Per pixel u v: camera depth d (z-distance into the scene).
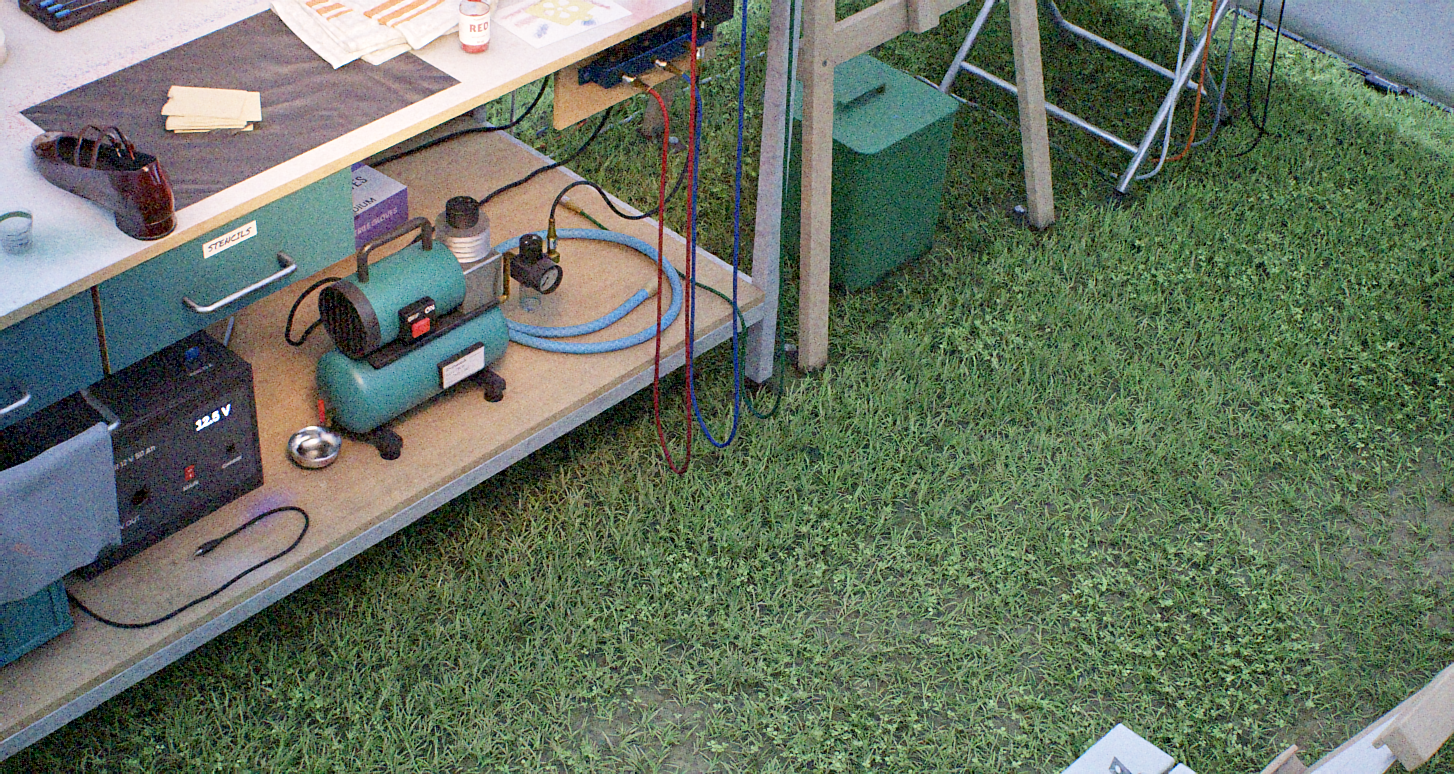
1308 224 3.799
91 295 2.299
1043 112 3.640
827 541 3.120
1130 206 3.836
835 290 3.595
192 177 2.402
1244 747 2.822
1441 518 3.218
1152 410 3.389
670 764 2.776
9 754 2.515
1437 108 4.172
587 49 2.673
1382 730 1.511
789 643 2.950
